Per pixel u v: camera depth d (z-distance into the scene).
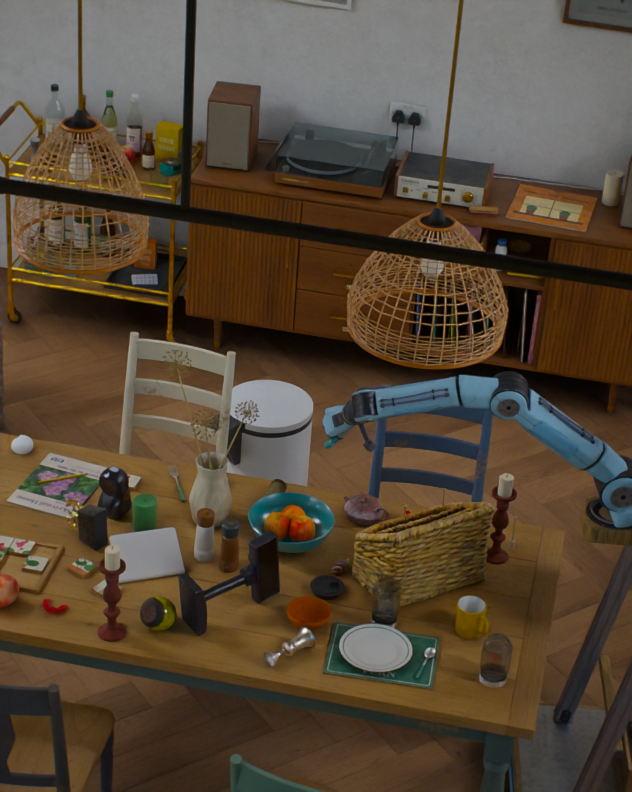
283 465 6.169
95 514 5.118
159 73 7.500
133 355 5.891
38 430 7.030
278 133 7.530
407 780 5.539
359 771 5.558
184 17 7.351
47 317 7.773
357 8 7.184
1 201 7.965
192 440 7.044
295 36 7.297
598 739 5.061
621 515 4.892
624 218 7.031
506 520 5.189
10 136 7.791
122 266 4.624
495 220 7.044
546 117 7.258
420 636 4.938
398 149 7.458
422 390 4.752
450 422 7.280
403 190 7.117
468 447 5.739
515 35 7.110
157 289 7.591
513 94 7.236
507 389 4.704
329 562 5.201
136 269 7.727
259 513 5.292
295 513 5.250
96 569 5.099
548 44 7.102
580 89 7.169
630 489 4.857
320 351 7.685
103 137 4.668
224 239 7.283
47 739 4.932
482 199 7.074
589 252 6.989
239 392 6.228
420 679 4.788
